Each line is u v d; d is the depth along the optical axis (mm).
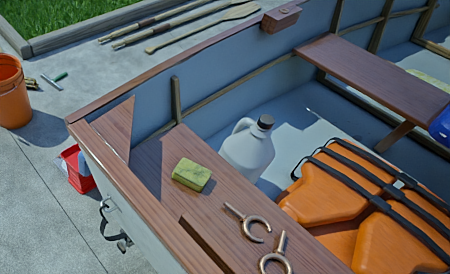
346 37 1308
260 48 1063
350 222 906
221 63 978
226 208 747
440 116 861
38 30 2517
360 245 812
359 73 1041
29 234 1517
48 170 1737
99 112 745
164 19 2651
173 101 909
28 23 2505
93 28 2452
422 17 1402
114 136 694
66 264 1434
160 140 868
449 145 836
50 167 1749
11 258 1447
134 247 1485
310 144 1148
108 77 2204
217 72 989
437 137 850
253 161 840
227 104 1119
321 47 1124
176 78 860
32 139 1865
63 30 2352
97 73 2228
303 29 1137
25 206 1605
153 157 833
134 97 768
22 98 1768
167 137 875
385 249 794
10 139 1863
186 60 873
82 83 2163
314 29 1170
